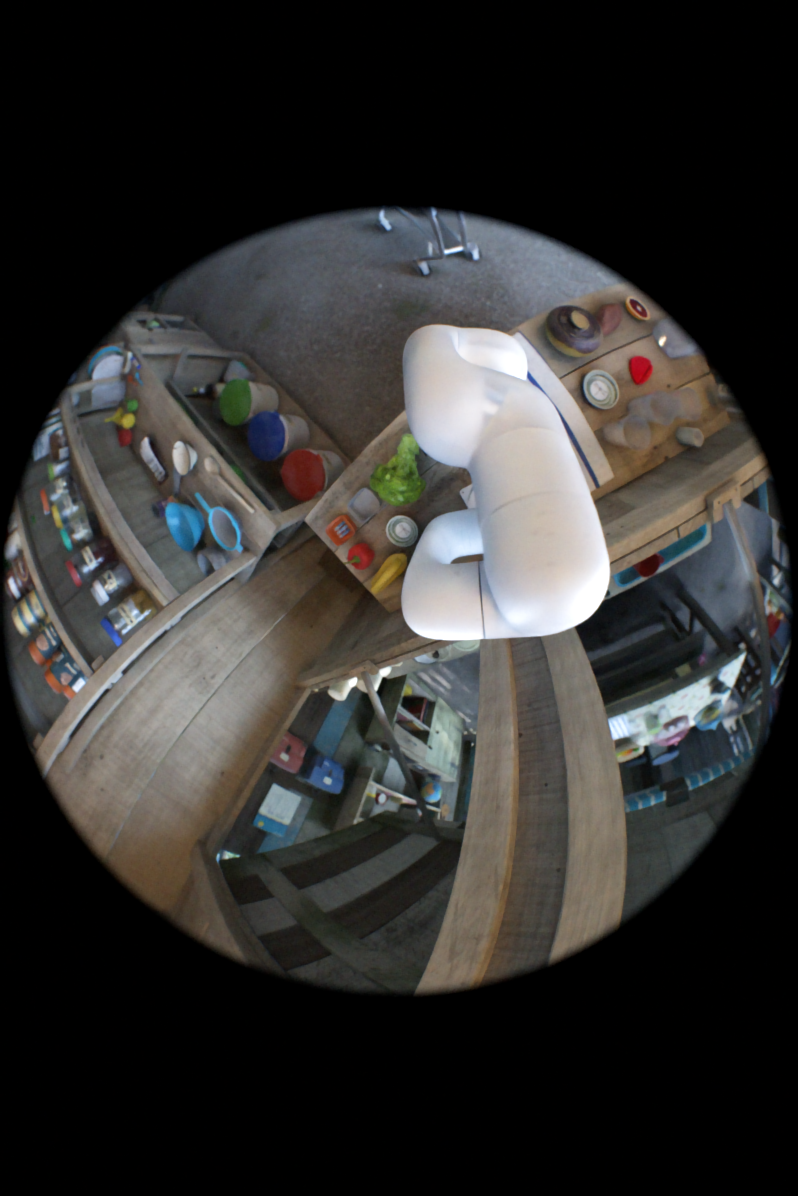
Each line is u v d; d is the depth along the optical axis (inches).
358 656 27.51
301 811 50.31
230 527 29.01
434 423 5.03
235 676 31.14
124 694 16.95
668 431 10.52
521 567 4.26
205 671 27.92
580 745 6.52
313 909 9.24
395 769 81.09
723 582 32.78
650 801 35.82
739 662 18.30
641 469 14.17
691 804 6.35
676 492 8.97
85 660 10.64
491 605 7.40
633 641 57.26
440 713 97.77
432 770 80.30
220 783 22.14
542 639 11.77
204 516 29.46
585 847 3.62
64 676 8.43
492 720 10.29
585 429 14.48
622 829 3.23
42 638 6.79
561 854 4.30
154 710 20.09
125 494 23.61
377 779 73.47
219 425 44.89
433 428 5.15
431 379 4.53
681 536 9.05
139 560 17.84
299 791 52.71
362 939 6.44
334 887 13.35
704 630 30.34
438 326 4.86
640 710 35.11
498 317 24.84
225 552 32.02
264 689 33.80
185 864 11.63
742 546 5.12
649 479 13.50
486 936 2.56
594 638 61.83
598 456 15.39
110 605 19.32
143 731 17.72
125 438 21.03
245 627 35.68
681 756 55.84
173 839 12.90
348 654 30.38
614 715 38.86
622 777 77.06
